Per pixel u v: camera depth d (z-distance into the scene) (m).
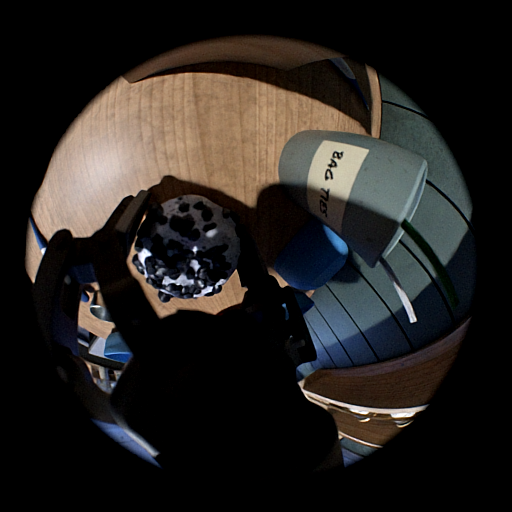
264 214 0.110
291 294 0.096
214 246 0.072
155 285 0.073
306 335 0.078
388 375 0.103
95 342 0.192
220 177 0.075
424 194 0.055
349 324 0.238
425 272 0.077
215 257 0.074
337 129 0.067
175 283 0.083
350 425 0.111
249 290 0.095
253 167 0.078
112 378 0.529
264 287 0.082
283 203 0.109
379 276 0.157
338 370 0.267
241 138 0.061
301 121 0.059
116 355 0.117
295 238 0.144
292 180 0.074
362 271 0.190
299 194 0.077
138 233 0.051
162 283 0.077
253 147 0.068
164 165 0.055
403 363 0.083
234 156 0.068
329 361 0.325
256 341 0.051
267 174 0.085
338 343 0.280
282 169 0.078
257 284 0.091
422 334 0.069
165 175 0.059
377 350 0.158
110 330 0.121
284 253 0.151
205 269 0.083
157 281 0.072
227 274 0.094
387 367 0.116
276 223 0.123
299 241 0.140
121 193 0.050
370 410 0.061
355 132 0.070
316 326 0.370
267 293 0.076
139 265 0.064
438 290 0.054
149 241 0.057
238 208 0.097
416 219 0.079
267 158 0.076
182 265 0.080
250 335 0.051
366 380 0.149
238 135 0.059
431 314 0.060
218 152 0.063
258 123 0.056
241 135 0.059
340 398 0.152
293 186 0.077
